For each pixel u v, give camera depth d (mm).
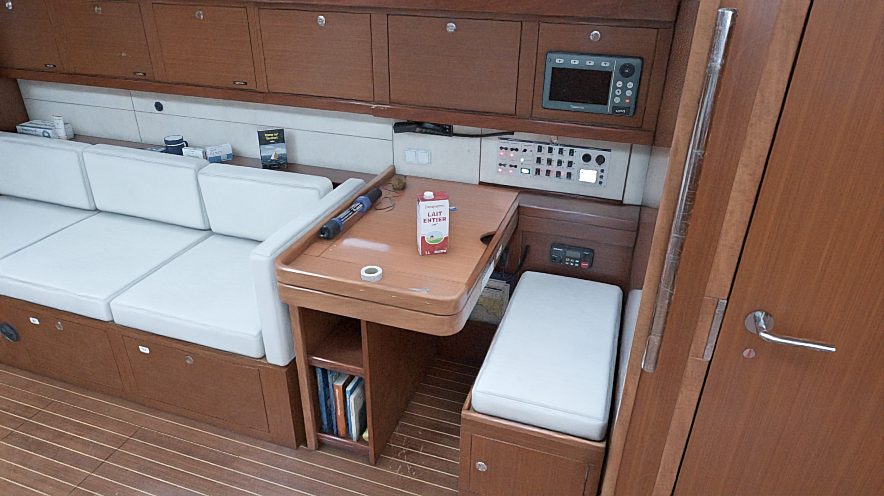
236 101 2589
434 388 2390
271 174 2340
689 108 973
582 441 1619
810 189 970
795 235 1010
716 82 887
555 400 1651
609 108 1960
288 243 1820
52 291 2154
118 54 2541
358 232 1977
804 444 1182
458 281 1699
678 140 1002
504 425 1682
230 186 2362
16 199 2870
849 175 942
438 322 1585
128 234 2539
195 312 2019
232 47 2343
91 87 2823
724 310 1112
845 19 853
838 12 852
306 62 2268
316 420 2081
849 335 1056
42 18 2588
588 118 2017
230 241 2495
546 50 1963
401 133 2399
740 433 1219
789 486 1238
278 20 2228
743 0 887
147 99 2745
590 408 1627
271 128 2592
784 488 1244
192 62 2436
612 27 1867
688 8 1284
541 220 2205
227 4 2267
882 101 883
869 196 946
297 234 1870
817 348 1025
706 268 1091
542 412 1645
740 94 945
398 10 2064
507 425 1678
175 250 2416
